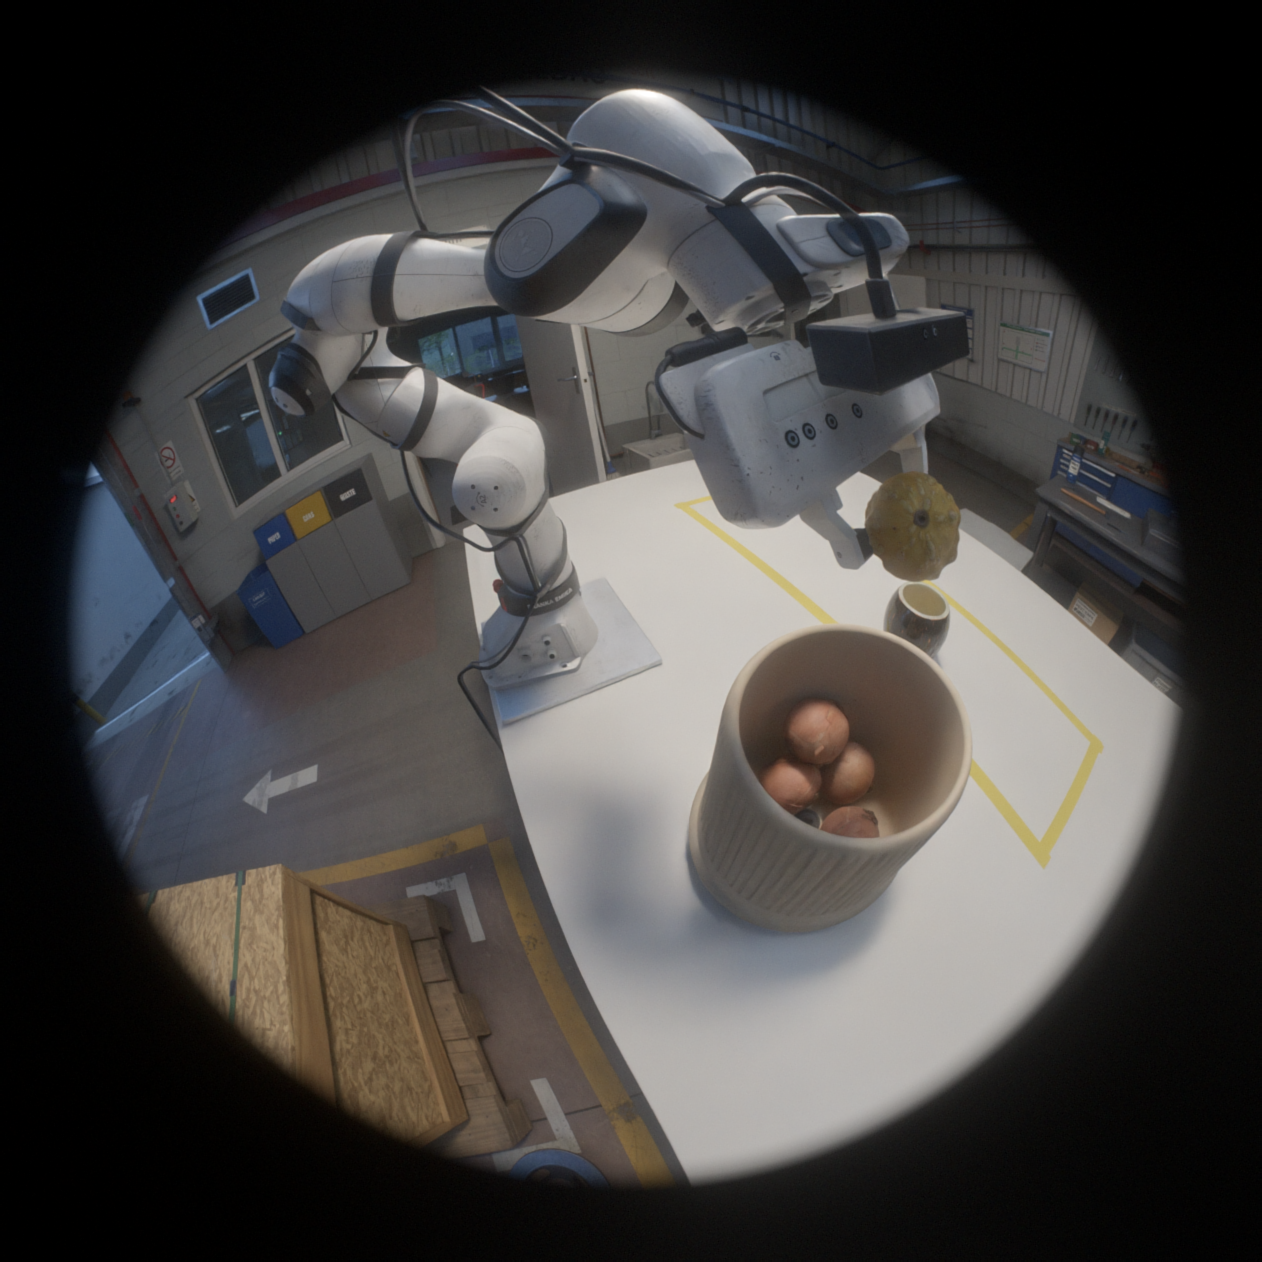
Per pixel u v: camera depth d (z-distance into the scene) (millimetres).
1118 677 397
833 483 165
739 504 165
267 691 1898
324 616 2321
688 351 147
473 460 423
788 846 231
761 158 1570
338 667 1968
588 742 590
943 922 278
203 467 1498
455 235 215
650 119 81
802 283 123
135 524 1196
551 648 672
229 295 969
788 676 393
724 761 286
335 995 380
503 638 652
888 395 168
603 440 2705
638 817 491
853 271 124
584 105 947
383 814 1262
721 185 102
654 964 339
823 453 160
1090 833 249
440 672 1824
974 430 2822
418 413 414
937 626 500
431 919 848
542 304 171
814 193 72
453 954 861
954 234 1592
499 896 1027
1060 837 273
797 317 168
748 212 100
